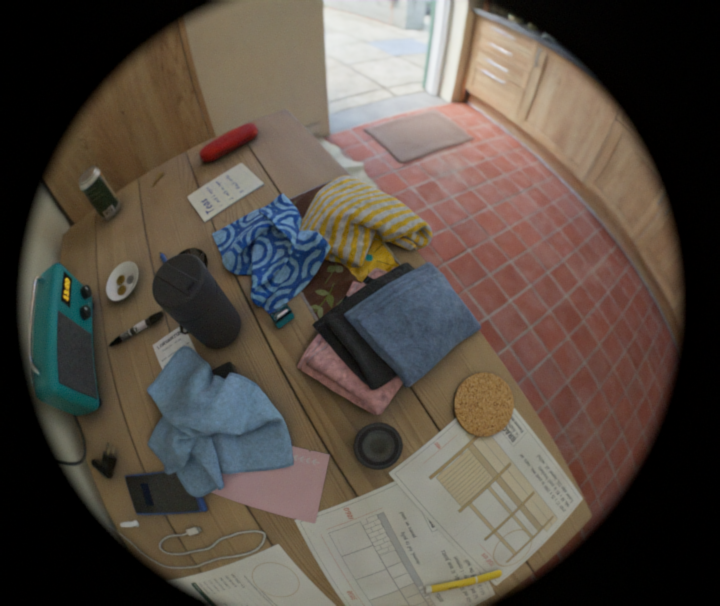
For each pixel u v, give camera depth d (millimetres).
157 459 412
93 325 511
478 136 1895
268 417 426
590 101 1130
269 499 396
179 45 529
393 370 436
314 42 1248
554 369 1221
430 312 470
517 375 1218
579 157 1466
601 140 1229
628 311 1334
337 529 379
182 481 387
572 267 1448
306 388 471
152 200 648
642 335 1268
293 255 531
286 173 664
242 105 1387
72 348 392
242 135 684
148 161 784
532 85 1437
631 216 1296
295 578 339
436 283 517
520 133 1848
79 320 442
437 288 508
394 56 2517
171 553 334
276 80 1359
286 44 1190
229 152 707
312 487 406
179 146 815
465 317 498
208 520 375
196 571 327
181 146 819
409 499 398
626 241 1456
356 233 545
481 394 456
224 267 561
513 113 1731
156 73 563
